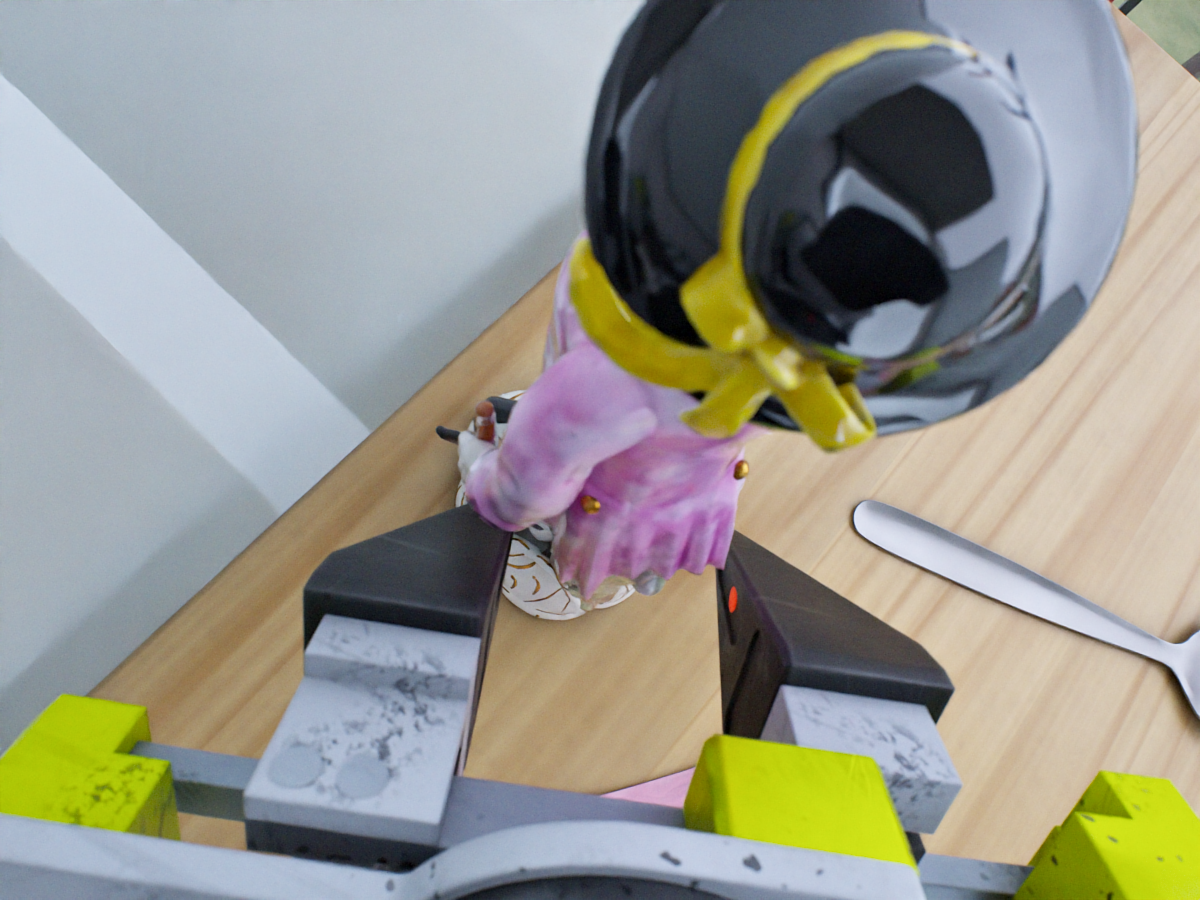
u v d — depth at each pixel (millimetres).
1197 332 291
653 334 59
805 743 100
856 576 239
